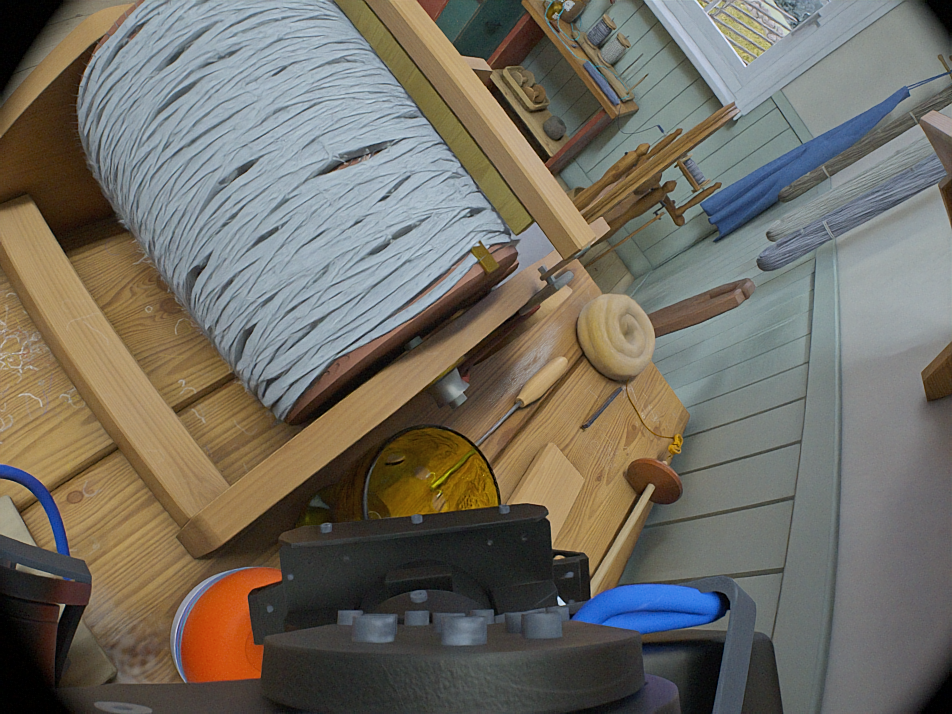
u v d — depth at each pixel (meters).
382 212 0.213
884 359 0.544
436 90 0.250
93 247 0.327
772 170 1.762
